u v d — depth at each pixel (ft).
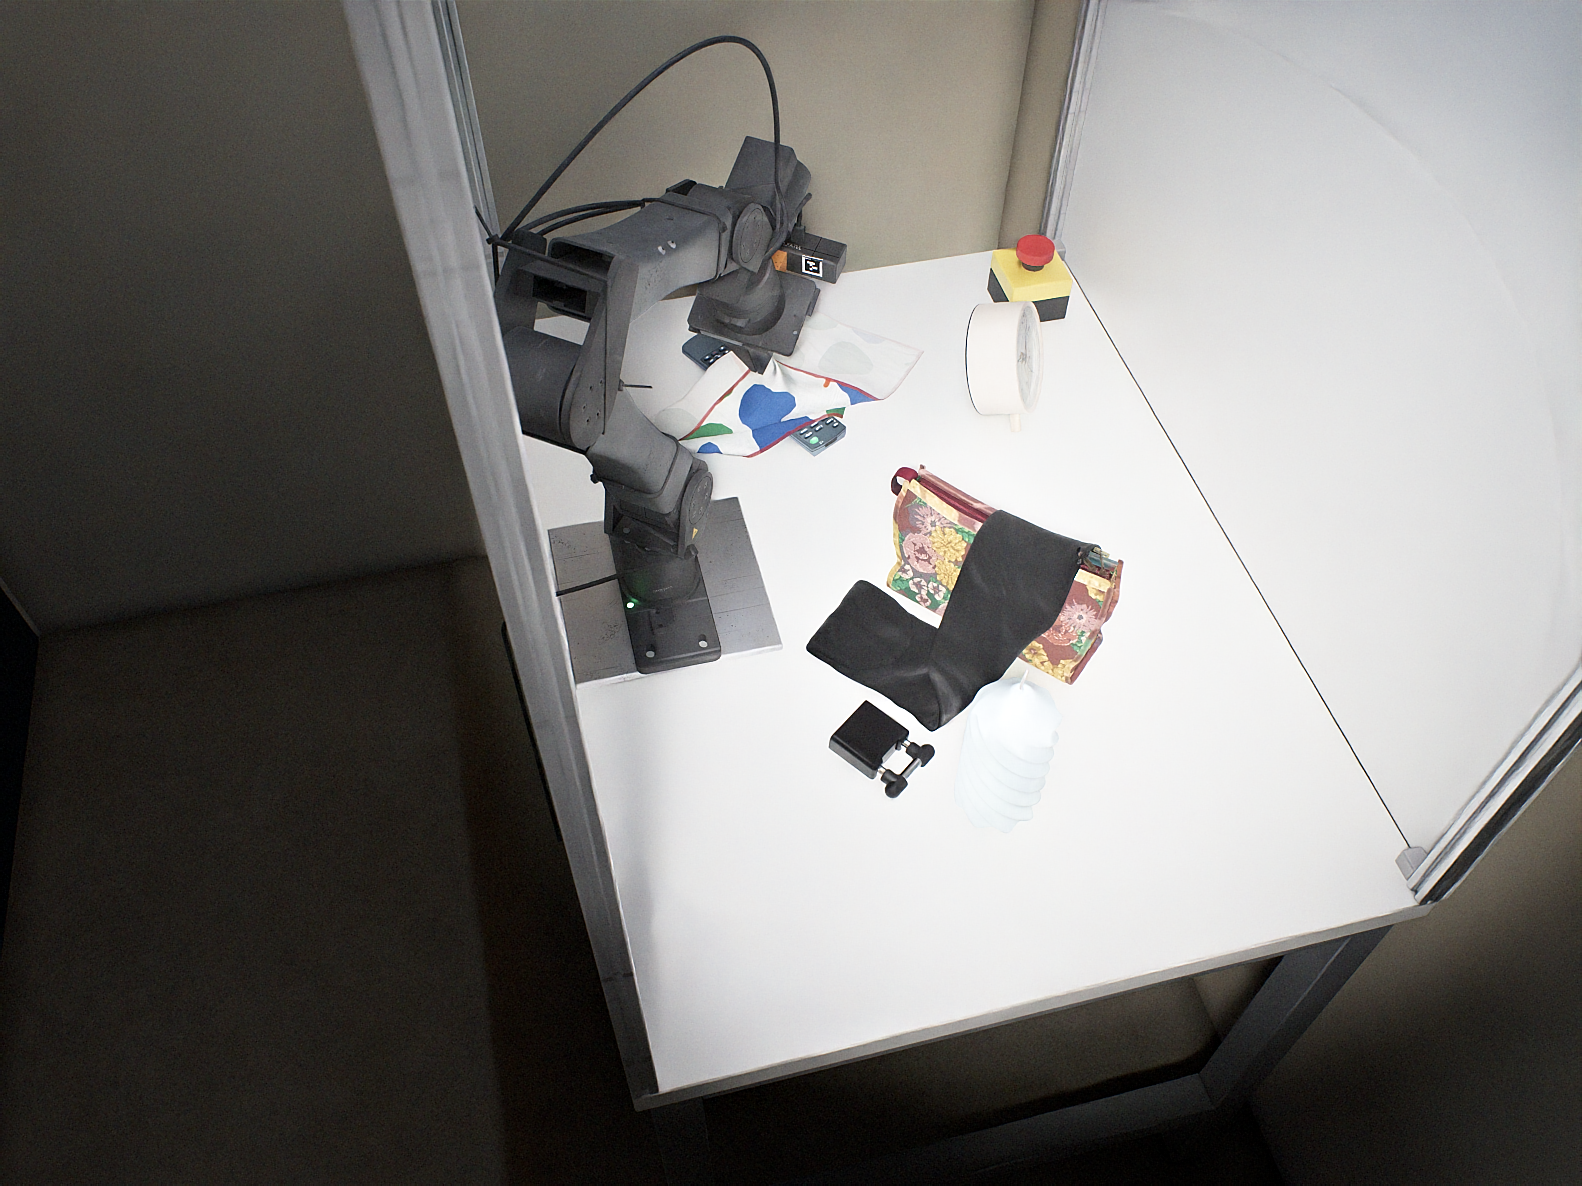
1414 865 3.444
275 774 6.365
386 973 5.765
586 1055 5.557
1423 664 3.337
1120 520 4.243
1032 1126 4.686
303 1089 5.459
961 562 3.795
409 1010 5.666
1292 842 3.547
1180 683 3.858
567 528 4.157
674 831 3.546
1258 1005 4.234
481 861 6.097
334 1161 5.288
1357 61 3.152
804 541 4.174
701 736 3.729
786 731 3.743
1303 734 3.756
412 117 1.153
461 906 5.960
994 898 3.438
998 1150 4.635
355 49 1.084
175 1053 5.543
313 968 5.775
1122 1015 5.688
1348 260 3.329
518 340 2.852
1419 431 3.182
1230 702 3.820
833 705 3.798
